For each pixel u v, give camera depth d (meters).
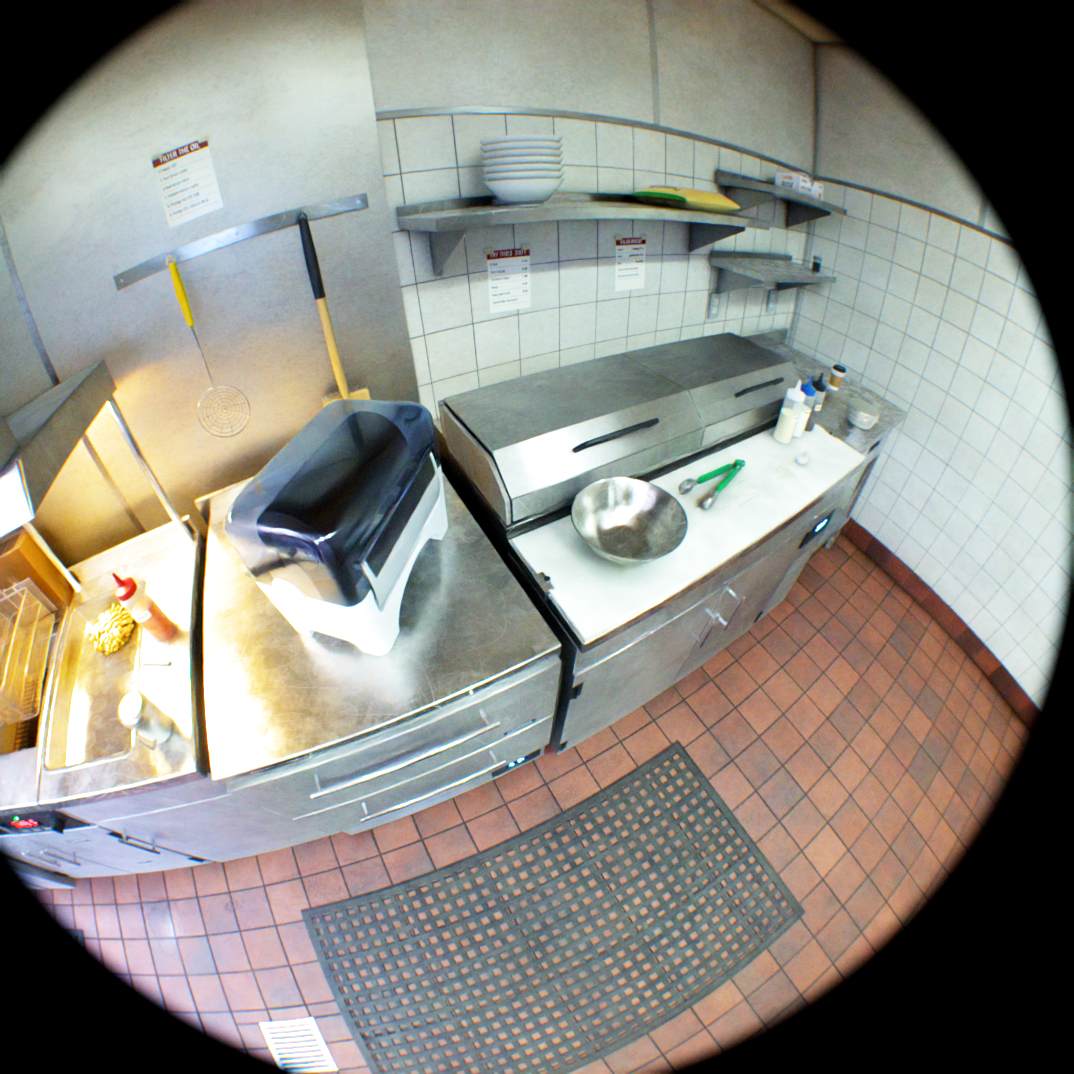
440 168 0.891
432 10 0.581
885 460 1.601
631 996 0.690
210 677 0.730
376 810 0.928
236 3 0.393
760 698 1.416
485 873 1.082
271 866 1.076
